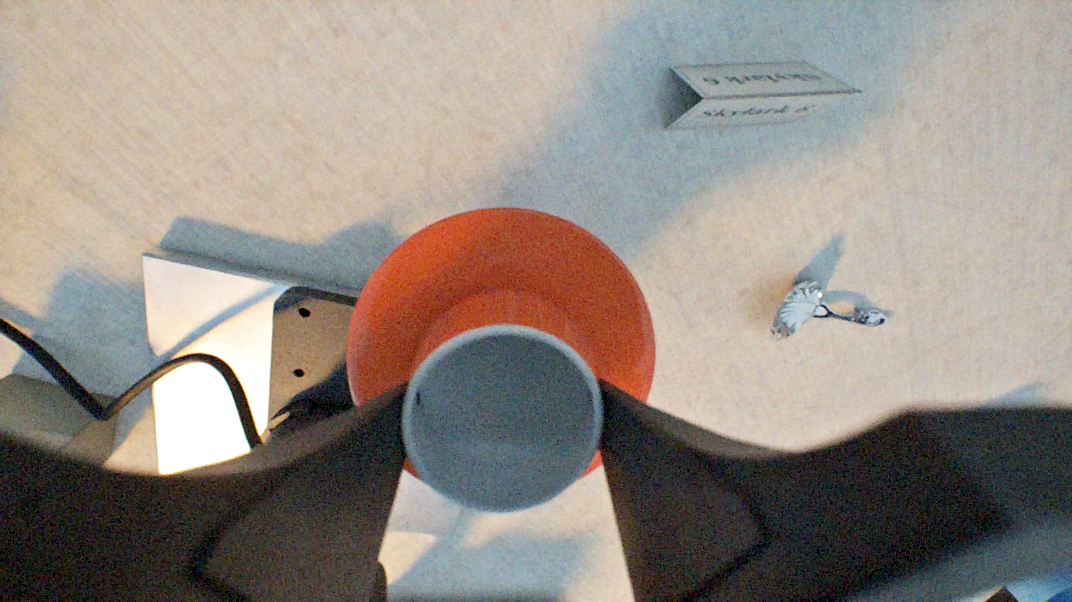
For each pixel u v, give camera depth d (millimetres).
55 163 182
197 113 182
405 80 187
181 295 205
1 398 210
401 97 190
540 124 204
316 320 210
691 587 72
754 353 292
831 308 284
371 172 203
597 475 327
